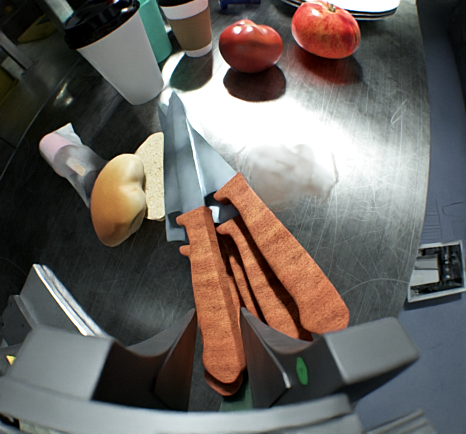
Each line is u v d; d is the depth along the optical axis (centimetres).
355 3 26.0
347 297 17.3
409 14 27.4
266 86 24.7
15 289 21.9
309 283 11.3
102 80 30.2
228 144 22.9
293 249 12.2
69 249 22.2
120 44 17.0
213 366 11.6
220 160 16.6
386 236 18.2
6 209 26.2
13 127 32.5
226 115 24.1
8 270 22.9
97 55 17.0
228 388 12.4
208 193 16.3
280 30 27.9
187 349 9.3
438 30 140.1
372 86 23.0
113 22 14.4
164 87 27.0
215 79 26.0
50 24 43.9
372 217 18.9
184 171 17.4
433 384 71.8
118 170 18.3
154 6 21.2
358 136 21.3
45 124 29.9
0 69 33.3
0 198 27.2
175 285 19.6
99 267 21.1
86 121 27.7
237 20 30.0
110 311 19.6
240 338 12.6
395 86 22.7
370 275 17.5
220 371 11.4
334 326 10.1
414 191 18.9
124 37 16.7
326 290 10.8
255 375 8.5
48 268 22.0
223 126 23.7
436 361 75.5
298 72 24.8
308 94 23.6
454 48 127.4
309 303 11.0
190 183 16.8
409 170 19.5
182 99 25.8
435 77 123.2
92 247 21.9
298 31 22.0
